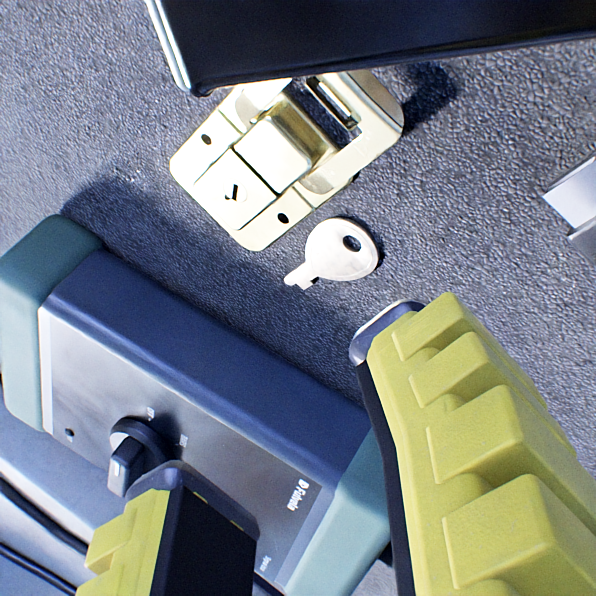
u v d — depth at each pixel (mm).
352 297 256
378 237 235
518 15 116
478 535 92
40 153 288
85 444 334
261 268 269
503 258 219
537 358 235
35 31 251
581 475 109
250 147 226
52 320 283
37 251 288
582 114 183
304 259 256
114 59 242
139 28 230
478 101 193
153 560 133
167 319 285
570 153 190
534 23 116
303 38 128
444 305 122
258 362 282
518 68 184
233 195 242
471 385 111
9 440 438
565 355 229
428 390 113
